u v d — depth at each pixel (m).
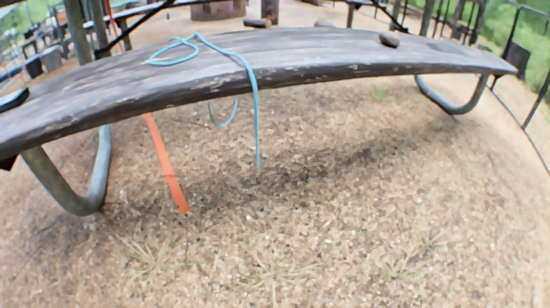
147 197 0.650
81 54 0.593
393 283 0.451
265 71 0.299
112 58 0.367
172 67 0.304
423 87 1.220
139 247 0.491
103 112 0.245
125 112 0.259
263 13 2.234
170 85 0.264
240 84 0.300
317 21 1.972
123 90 0.256
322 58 0.332
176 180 0.708
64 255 0.451
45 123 0.212
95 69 0.330
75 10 0.490
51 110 0.230
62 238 0.491
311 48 0.367
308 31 0.467
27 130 0.201
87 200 0.497
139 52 0.375
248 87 0.308
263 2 2.150
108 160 0.716
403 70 0.387
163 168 0.744
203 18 2.542
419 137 0.903
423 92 1.234
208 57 0.328
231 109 1.017
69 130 0.235
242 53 0.339
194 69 0.294
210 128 0.909
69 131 0.236
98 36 0.773
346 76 0.351
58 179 0.376
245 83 0.302
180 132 0.891
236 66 0.298
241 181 0.716
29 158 0.295
